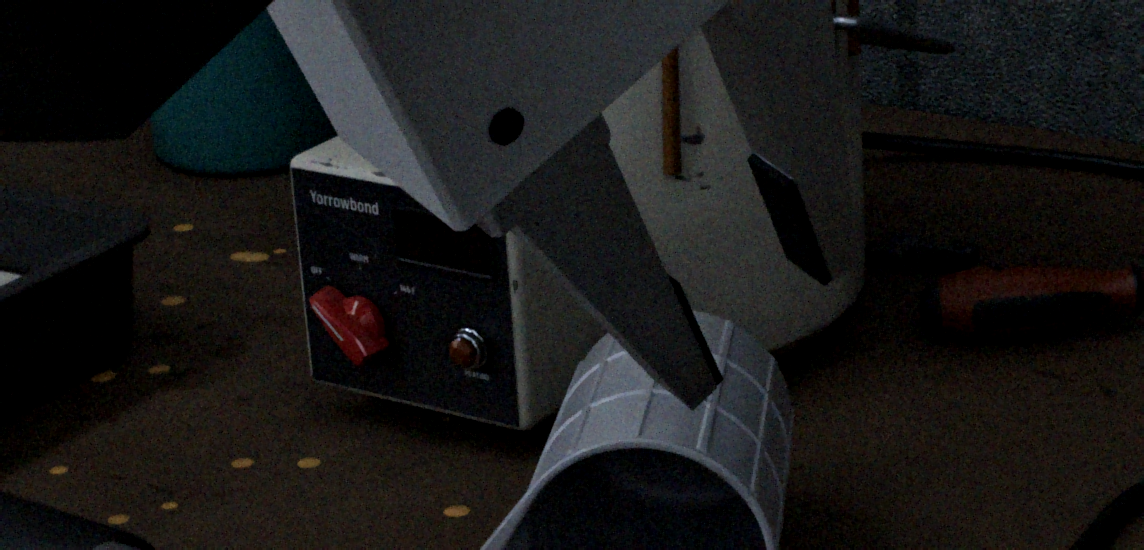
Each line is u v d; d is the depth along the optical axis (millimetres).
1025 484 875
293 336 1023
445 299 902
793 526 859
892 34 940
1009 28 1202
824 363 972
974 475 883
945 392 943
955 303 968
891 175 1142
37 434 956
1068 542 837
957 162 1152
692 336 535
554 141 464
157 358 1011
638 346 525
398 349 921
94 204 1017
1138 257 1044
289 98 1178
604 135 485
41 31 235
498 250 882
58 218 1020
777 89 513
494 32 442
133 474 922
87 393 986
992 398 936
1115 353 964
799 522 861
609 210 500
